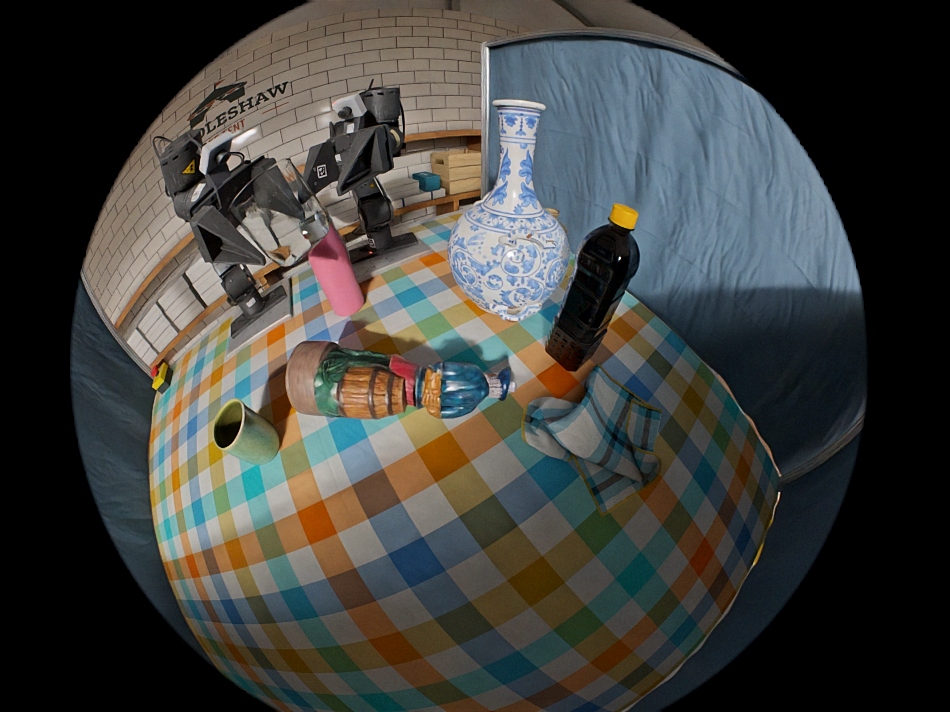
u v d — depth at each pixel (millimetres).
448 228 674
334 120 715
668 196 293
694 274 333
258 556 191
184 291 620
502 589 203
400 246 574
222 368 389
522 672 118
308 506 254
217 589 115
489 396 325
